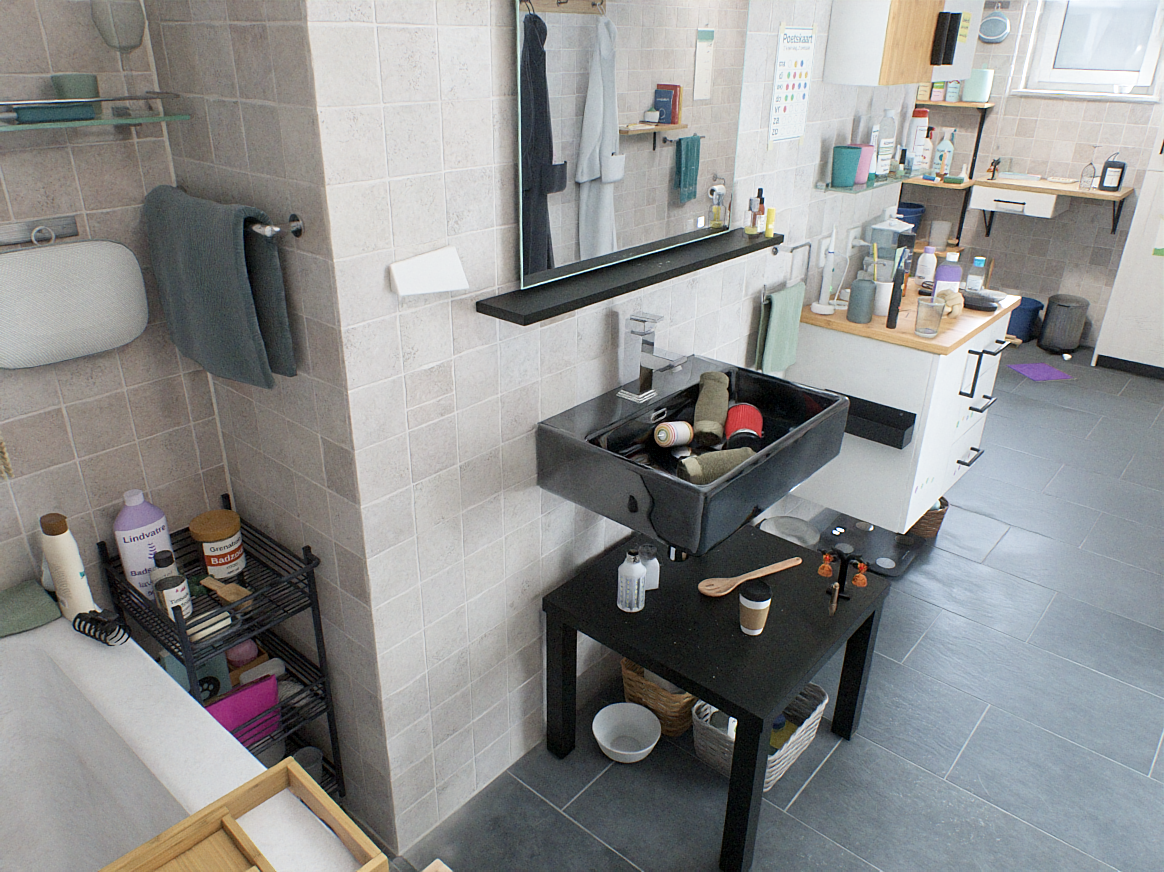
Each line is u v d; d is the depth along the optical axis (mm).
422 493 1529
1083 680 2307
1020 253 4919
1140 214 4179
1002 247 4972
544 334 1658
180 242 1351
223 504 1745
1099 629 2508
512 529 1760
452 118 1339
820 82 2195
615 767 2009
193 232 1326
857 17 2093
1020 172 4788
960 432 2612
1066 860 1799
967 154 4938
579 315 1724
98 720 1281
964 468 2789
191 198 1350
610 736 2081
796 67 2078
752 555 2023
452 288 1402
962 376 2443
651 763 2022
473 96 1358
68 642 1392
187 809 1110
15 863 1377
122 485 1585
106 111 1384
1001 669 2342
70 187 1377
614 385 1888
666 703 2049
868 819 1886
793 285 2323
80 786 1392
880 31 2068
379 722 1644
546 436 1695
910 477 2387
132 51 1387
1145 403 4085
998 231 4959
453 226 1404
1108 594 2668
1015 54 4626
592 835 1840
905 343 2266
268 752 1838
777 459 1657
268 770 1110
